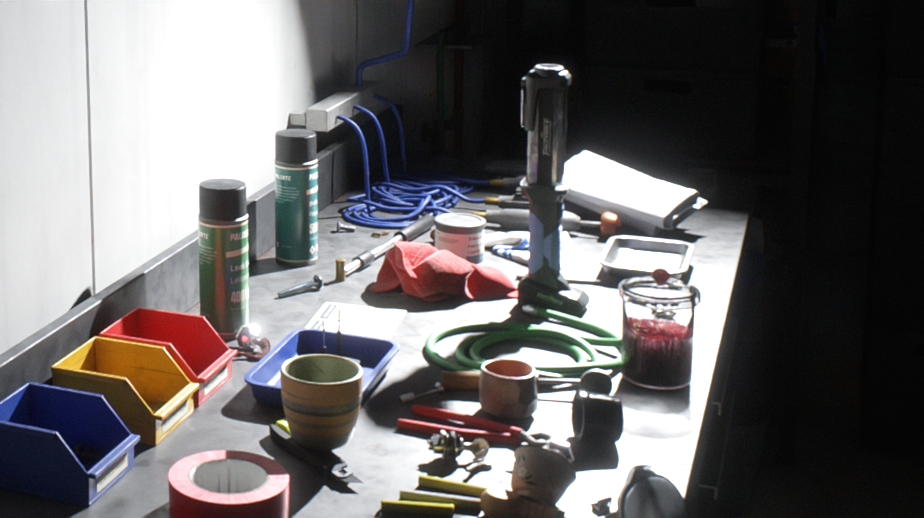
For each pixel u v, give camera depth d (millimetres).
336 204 2559
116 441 1510
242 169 2273
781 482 3329
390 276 2099
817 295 4641
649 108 3525
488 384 1594
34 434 1431
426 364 1771
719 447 2400
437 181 2621
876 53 9454
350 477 1448
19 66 1628
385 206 2453
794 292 3352
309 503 1410
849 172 6260
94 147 1806
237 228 1858
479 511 1383
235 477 1433
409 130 3184
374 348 1786
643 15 3499
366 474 1471
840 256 5051
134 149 1912
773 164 3375
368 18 2858
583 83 3589
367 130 2749
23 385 1590
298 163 2166
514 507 1350
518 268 2150
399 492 1410
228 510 1336
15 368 1572
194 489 1366
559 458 1370
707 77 3450
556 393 1667
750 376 3546
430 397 1667
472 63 3721
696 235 2295
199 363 1765
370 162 2777
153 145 1966
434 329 1896
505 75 3601
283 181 2179
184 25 2041
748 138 3427
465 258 2170
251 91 2293
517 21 3566
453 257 2012
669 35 3477
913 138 3346
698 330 1862
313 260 2199
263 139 2352
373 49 2900
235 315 1874
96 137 1810
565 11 5004
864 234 5312
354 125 2454
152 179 1968
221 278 1865
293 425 1498
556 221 1934
